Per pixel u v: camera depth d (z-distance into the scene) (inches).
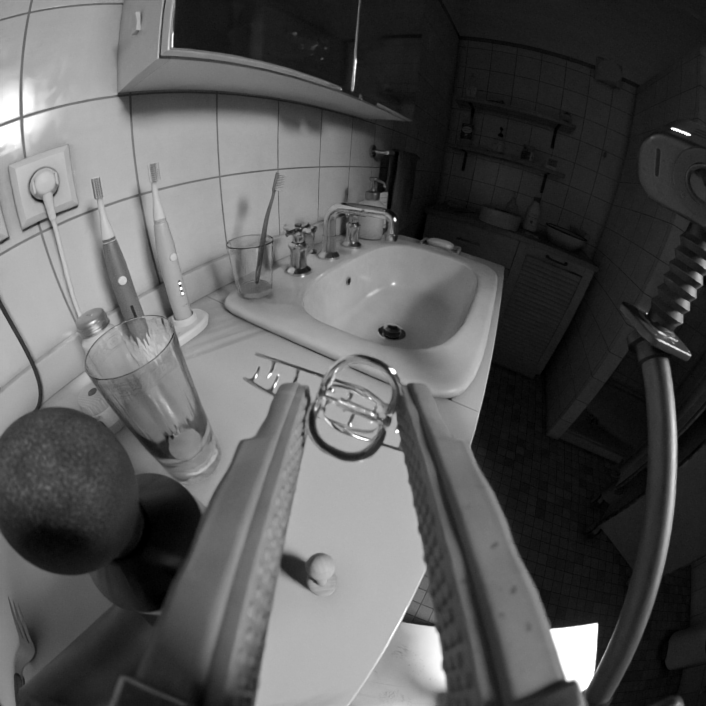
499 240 50.42
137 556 2.35
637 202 29.95
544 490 40.75
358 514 8.17
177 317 14.10
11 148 3.83
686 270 3.95
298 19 7.65
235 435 10.08
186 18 4.23
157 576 2.38
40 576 3.74
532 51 30.28
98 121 7.02
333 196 27.79
